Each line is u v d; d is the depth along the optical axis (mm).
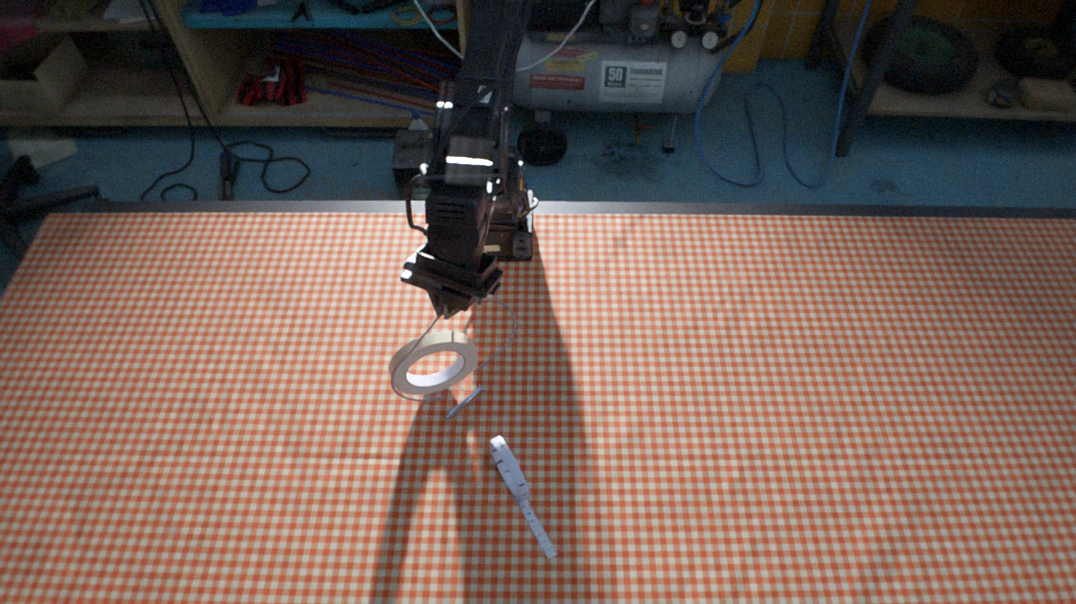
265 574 800
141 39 2368
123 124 2347
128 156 2385
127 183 2307
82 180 2316
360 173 2337
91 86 2408
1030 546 823
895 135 2474
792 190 2305
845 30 2509
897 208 1154
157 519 836
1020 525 838
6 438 896
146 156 2385
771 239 1107
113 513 840
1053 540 827
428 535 829
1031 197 2299
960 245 1104
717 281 1057
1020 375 963
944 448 898
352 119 2322
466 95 734
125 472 871
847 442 903
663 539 828
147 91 2390
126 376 953
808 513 847
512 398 938
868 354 982
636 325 1009
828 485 868
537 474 875
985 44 2474
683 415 925
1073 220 1139
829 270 1071
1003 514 846
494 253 1064
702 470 880
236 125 2348
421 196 2201
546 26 2085
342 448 894
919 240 1109
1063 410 931
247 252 1084
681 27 2015
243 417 918
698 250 1092
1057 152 2434
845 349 987
